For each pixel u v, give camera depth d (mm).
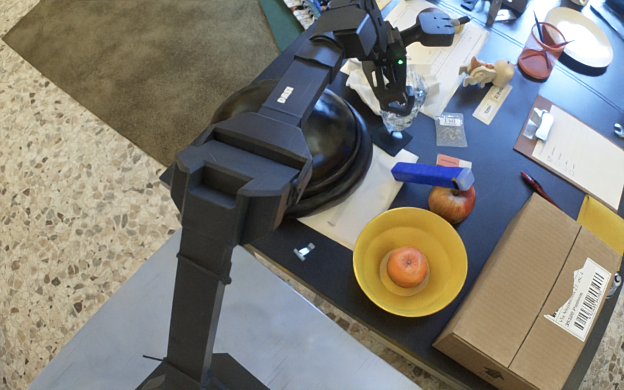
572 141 870
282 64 947
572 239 662
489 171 840
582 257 647
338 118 729
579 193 821
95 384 637
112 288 1509
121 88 1878
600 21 1059
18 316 1441
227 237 384
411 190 821
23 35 2067
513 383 601
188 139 1763
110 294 1500
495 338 597
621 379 1331
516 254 652
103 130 1797
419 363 1320
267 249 771
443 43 638
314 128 704
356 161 780
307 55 526
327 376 656
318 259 764
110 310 693
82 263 1546
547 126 873
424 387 1377
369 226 730
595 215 780
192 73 1910
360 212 799
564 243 659
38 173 1707
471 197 746
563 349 584
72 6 2142
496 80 915
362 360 667
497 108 904
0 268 1520
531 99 919
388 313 724
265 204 388
